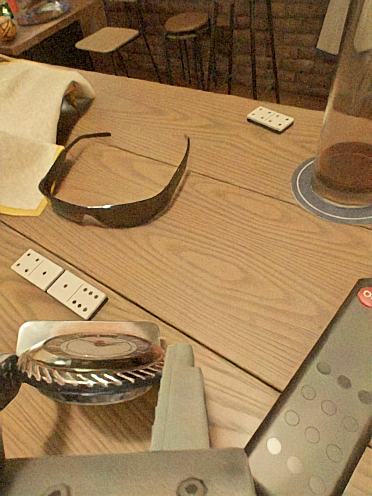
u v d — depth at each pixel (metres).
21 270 0.268
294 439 0.157
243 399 0.187
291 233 0.254
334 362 0.175
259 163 0.311
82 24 2.496
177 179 0.287
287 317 0.213
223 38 2.203
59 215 0.310
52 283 0.258
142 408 0.193
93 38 2.255
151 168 0.334
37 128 0.348
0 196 0.326
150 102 0.421
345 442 0.153
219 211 0.281
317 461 0.150
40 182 0.308
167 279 0.247
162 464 0.051
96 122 0.413
